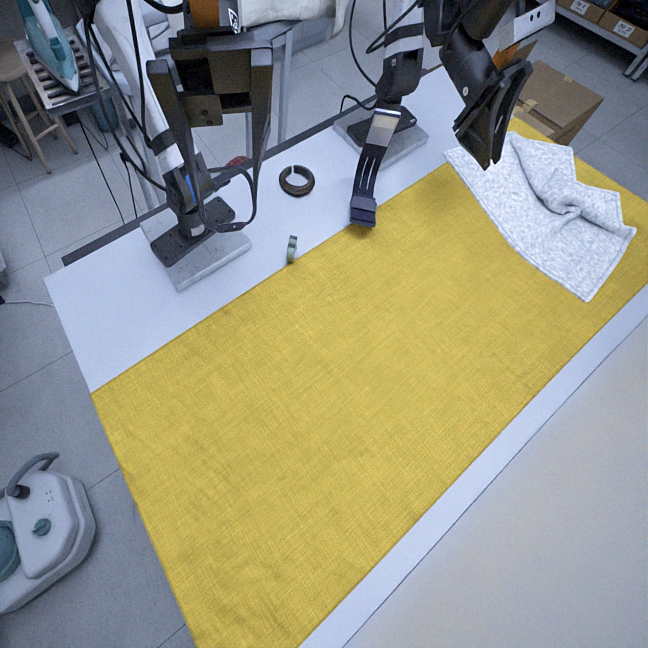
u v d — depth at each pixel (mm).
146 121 562
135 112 1055
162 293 685
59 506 1107
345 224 771
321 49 2703
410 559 503
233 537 509
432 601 379
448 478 550
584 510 312
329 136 897
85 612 1186
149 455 555
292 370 622
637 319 682
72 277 696
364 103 964
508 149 880
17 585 1082
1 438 1423
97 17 484
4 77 1684
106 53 970
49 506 1106
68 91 983
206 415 584
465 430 583
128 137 1306
